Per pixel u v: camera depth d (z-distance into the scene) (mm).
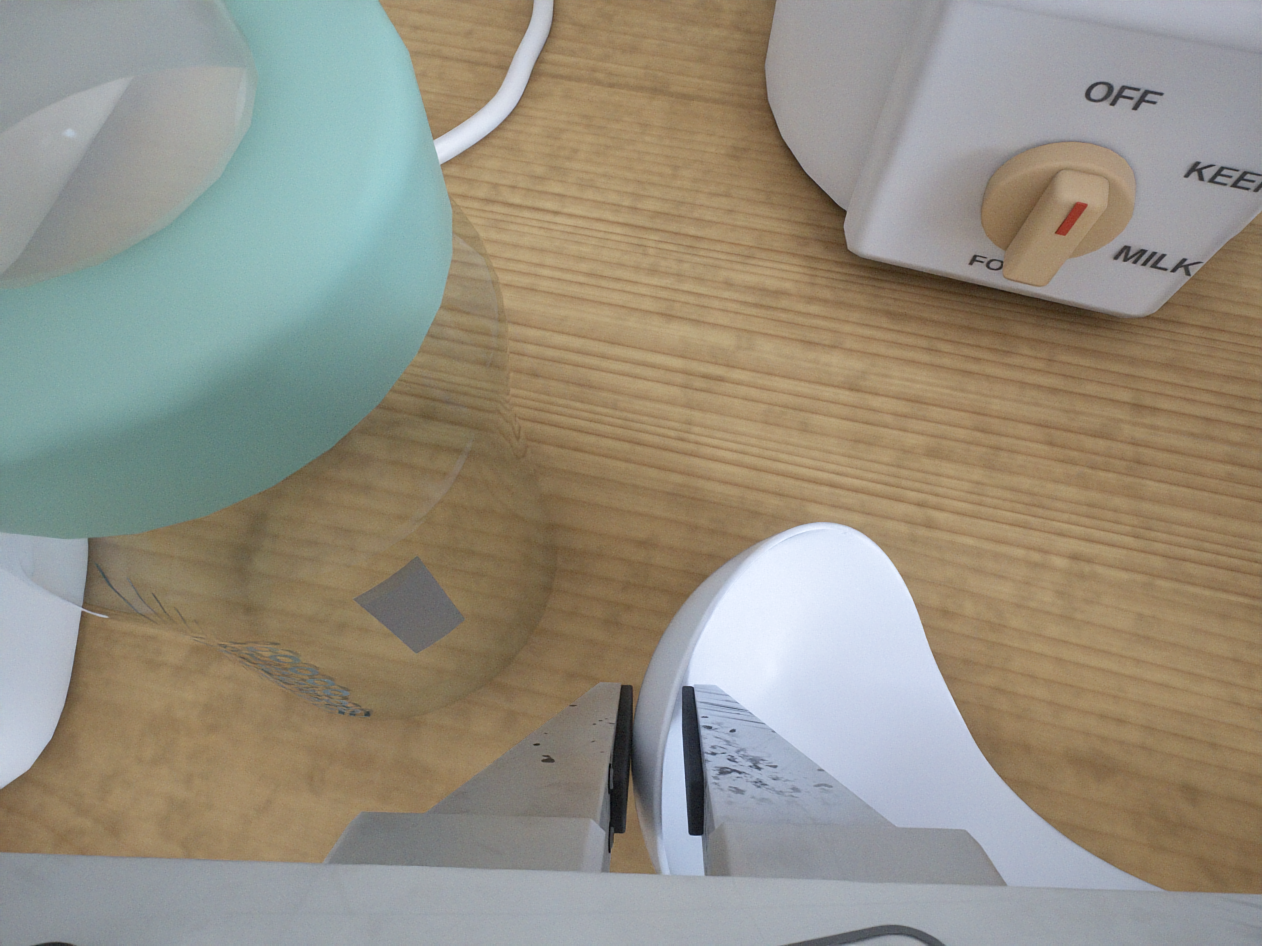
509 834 79
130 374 57
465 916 59
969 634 165
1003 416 185
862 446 183
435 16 243
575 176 217
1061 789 153
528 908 60
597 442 184
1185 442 182
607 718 121
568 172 217
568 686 162
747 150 220
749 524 176
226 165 64
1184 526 174
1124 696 160
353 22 71
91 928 58
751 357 193
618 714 127
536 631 167
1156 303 176
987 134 151
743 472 181
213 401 60
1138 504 176
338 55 69
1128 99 138
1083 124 144
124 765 158
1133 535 173
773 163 217
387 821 82
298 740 159
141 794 156
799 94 198
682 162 218
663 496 179
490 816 83
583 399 189
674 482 180
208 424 61
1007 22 132
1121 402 186
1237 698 159
